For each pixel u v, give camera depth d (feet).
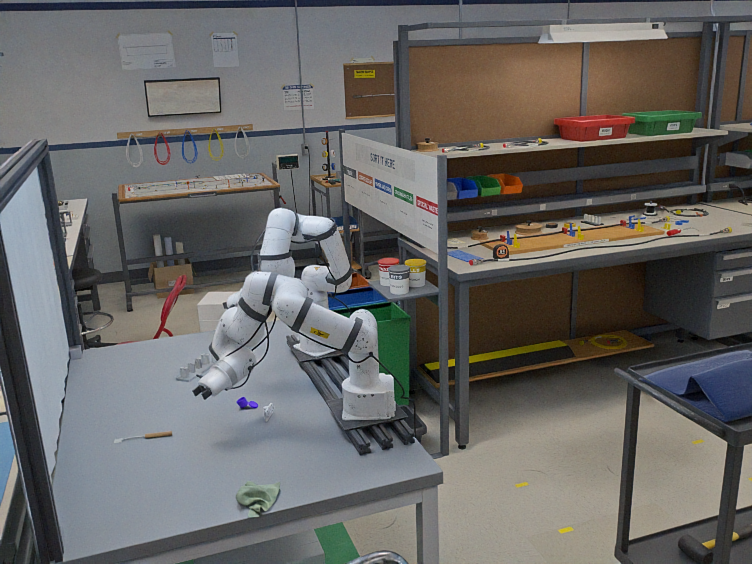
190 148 20.618
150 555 4.950
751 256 12.132
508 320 13.738
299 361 7.452
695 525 8.201
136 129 20.008
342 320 5.688
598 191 13.449
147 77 19.742
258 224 21.867
